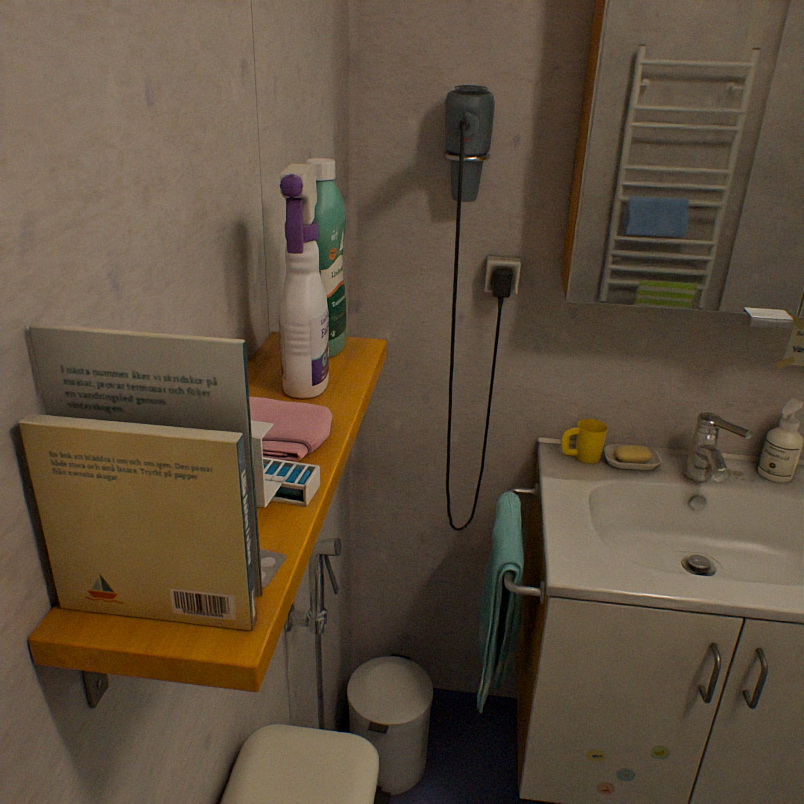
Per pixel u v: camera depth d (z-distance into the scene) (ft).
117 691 2.108
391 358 5.330
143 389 1.562
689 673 4.173
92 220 1.772
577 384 5.230
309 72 3.615
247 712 3.460
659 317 4.944
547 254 4.859
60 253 1.651
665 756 4.473
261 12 2.848
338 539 3.834
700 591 4.007
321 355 2.688
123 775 2.193
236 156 2.707
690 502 4.987
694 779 4.531
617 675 4.248
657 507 5.049
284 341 2.636
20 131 1.479
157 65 2.036
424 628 6.401
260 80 2.902
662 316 4.939
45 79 1.546
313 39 3.639
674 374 5.104
